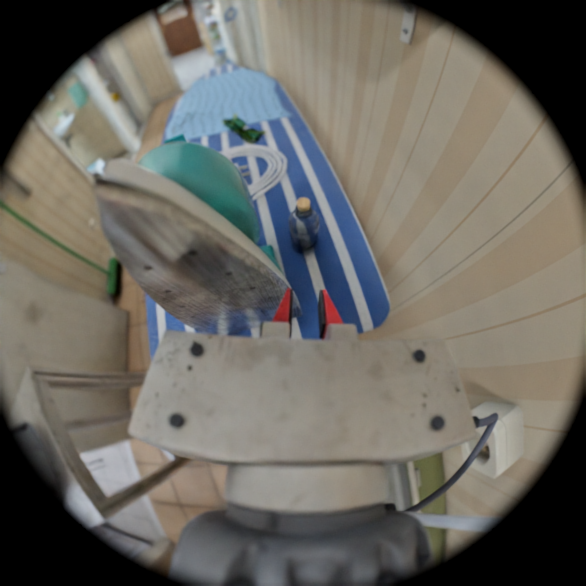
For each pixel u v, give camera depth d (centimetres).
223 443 6.4
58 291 71.5
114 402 96.5
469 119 11.5
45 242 74.6
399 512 5.4
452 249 20.4
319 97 40.7
